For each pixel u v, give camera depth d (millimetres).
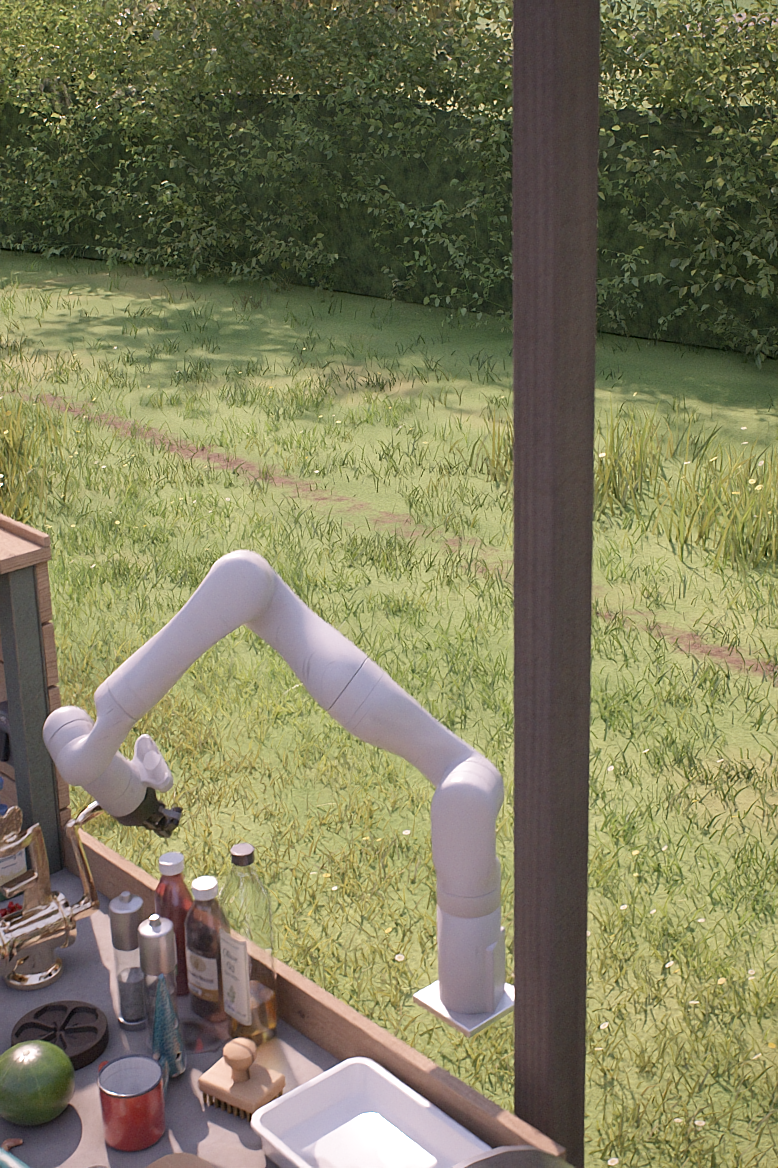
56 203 16344
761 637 6882
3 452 9846
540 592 1853
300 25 14751
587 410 1810
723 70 12380
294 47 14104
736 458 9276
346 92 14376
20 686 2621
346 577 7760
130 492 8945
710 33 12403
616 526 8222
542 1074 2037
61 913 2448
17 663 2609
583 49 1687
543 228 1730
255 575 2222
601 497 8627
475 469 9306
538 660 1880
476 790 2221
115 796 2374
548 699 1881
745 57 11730
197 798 5716
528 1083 2061
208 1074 2172
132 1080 2147
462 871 2258
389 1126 2118
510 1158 1674
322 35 14120
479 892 2268
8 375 11699
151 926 2226
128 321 13327
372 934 4928
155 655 2247
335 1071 2155
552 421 1781
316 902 5027
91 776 2272
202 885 2301
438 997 2363
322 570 7696
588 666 1906
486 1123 2034
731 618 7104
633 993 4561
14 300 14689
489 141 12507
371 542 8110
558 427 1783
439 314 13661
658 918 4857
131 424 10375
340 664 2244
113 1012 2372
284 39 14821
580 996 2032
